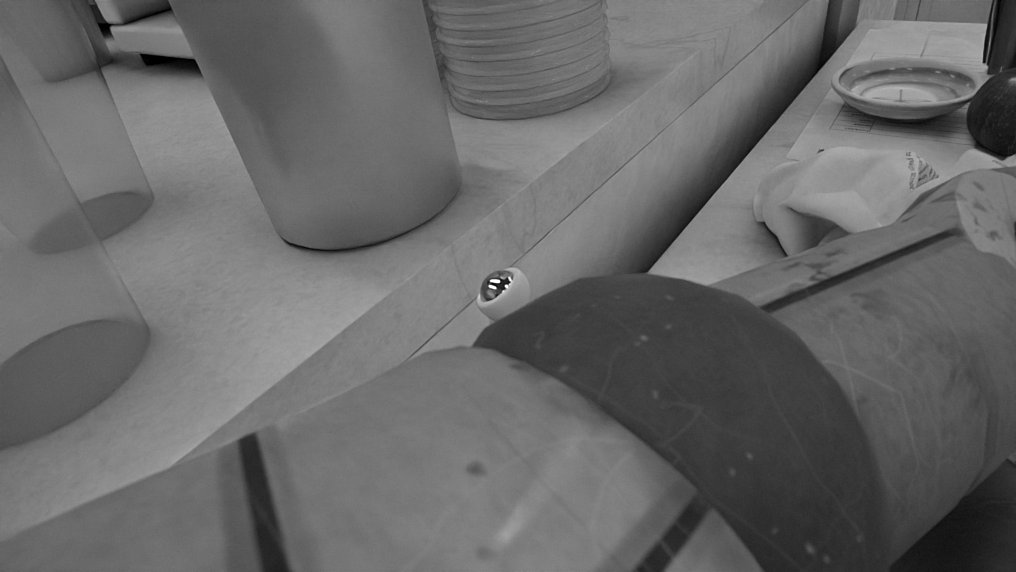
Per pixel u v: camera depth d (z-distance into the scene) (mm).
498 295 119
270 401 172
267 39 175
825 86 479
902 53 510
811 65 564
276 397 174
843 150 306
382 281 205
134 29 511
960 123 397
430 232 226
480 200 240
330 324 190
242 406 166
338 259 221
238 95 190
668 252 332
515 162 263
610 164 297
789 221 300
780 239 306
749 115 453
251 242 243
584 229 294
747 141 468
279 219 225
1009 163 330
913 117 391
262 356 183
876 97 429
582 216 289
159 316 210
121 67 573
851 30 612
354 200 211
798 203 289
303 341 185
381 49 190
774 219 305
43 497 151
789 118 442
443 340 229
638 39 380
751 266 311
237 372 178
